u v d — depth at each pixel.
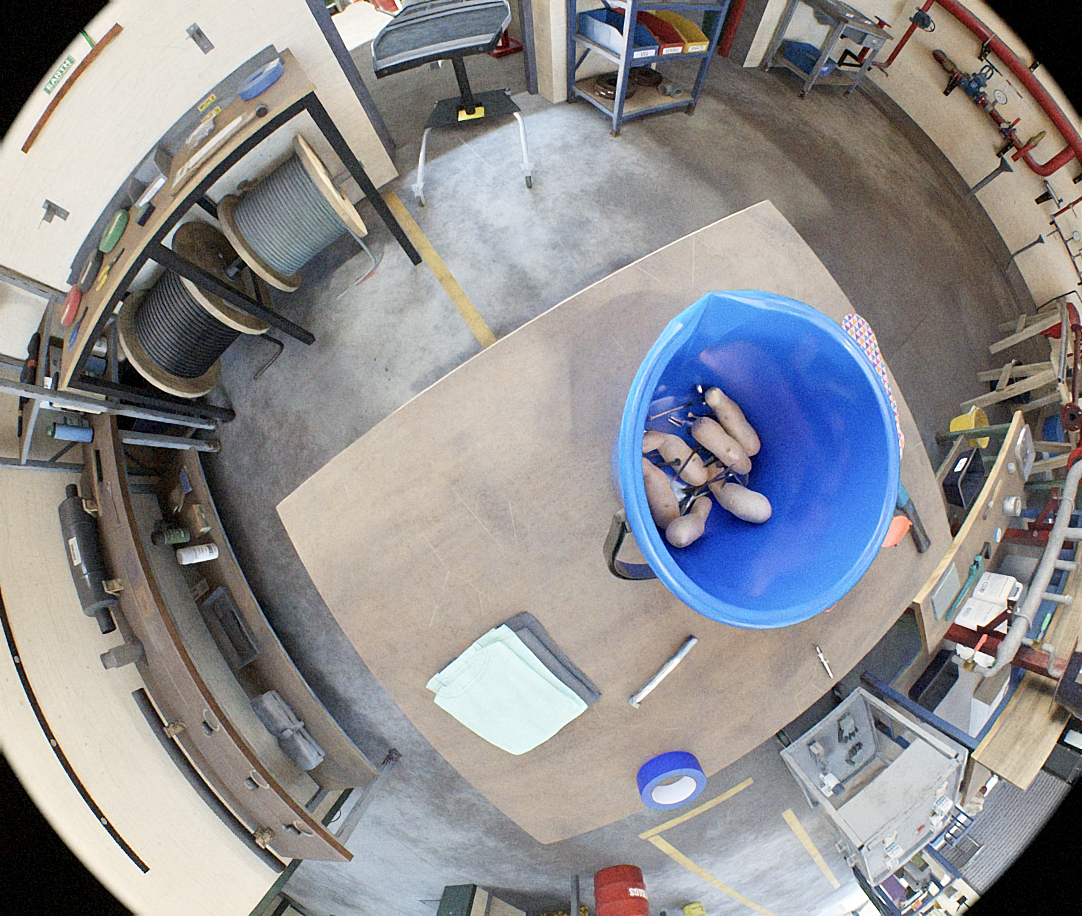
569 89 1.340
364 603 0.502
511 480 0.509
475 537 0.505
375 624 0.499
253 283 1.009
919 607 0.660
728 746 0.457
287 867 0.518
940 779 0.331
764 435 0.442
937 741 0.464
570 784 0.463
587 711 0.476
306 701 1.047
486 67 1.502
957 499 0.927
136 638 0.628
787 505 0.379
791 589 0.260
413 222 1.396
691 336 0.255
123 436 0.773
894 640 1.149
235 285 1.022
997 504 0.653
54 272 0.374
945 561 0.672
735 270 0.523
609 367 0.517
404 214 1.402
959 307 1.266
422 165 1.350
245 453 1.344
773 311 0.251
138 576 0.648
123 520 0.666
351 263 1.393
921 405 1.240
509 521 0.505
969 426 1.058
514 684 0.466
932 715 0.636
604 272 1.340
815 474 0.343
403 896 1.079
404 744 1.212
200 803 0.468
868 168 1.363
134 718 0.477
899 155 1.375
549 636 0.489
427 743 1.211
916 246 1.308
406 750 1.209
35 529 0.388
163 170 0.432
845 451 0.295
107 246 0.428
